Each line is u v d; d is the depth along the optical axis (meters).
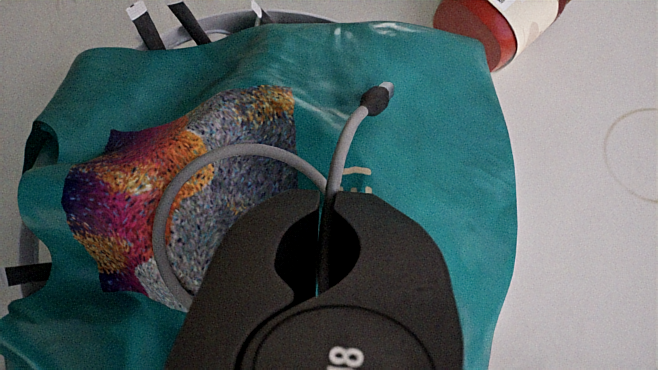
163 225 0.223
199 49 0.311
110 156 0.251
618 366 0.324
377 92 0.244
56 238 0.241
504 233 0.260
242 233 0.143
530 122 0.375
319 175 0.235
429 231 0.239
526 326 0.336
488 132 0.278
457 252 0.245
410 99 0.277
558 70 0.384
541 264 0.346
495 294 0.260
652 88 0.372
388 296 0.119
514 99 0.381
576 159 0.364
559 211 0.355
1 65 0.441
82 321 0.225
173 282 0.226
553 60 0.387
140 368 0.250
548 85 0.382
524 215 0.357
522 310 0.339
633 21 0.389
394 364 0.100
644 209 0.349
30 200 0.231
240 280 0.123
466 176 0.266
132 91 0.287
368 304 0.116
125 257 0.234
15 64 0.440
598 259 0.343
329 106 0.258
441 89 0.281
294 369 0.098
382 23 0.292
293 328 0.108
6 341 0.209
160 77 0.299
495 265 0.257
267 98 0.256
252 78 0.261
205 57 0.306
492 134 0.278
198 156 0.242
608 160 0.361
